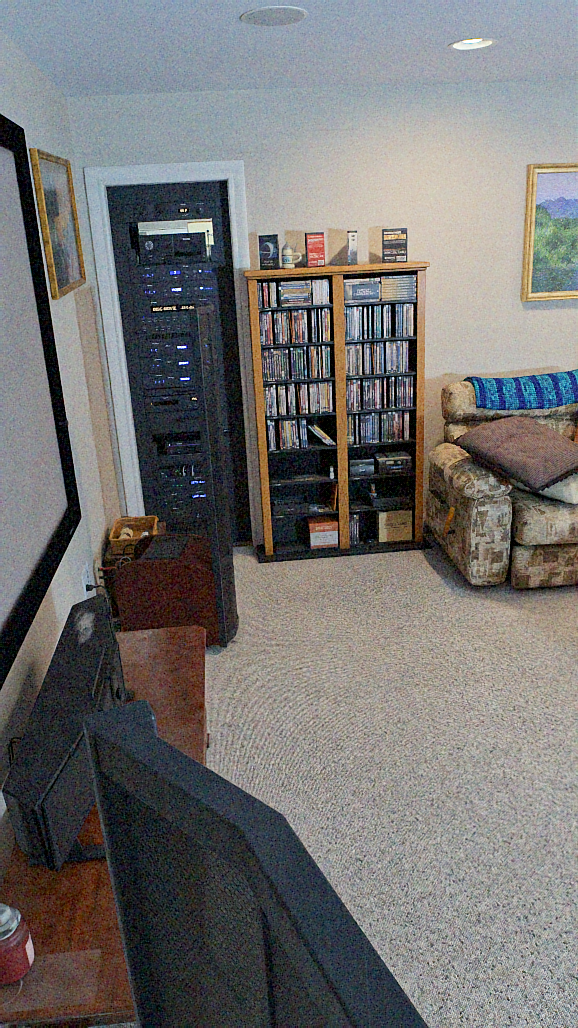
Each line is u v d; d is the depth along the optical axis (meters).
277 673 3.171
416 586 3.894
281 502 4.348
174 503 4.475
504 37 2.932
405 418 4.154
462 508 3.756
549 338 4.275
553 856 2.159
